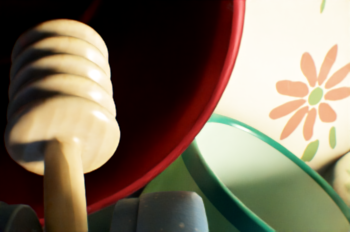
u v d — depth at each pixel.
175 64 0.111
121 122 0.117
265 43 0.201
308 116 0.236
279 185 0.219
